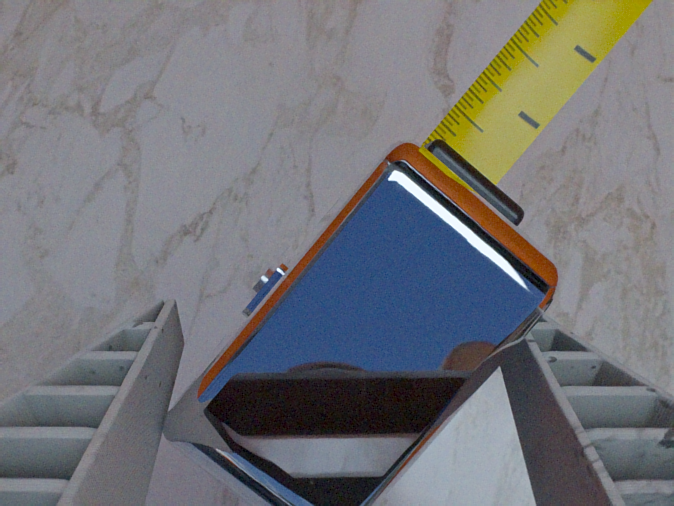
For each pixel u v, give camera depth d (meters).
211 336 0.305
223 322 0.307
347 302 0.087
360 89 0.350
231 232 0.322
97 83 0.347
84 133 0.337
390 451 0.090
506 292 0.087
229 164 0.334
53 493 0.069
